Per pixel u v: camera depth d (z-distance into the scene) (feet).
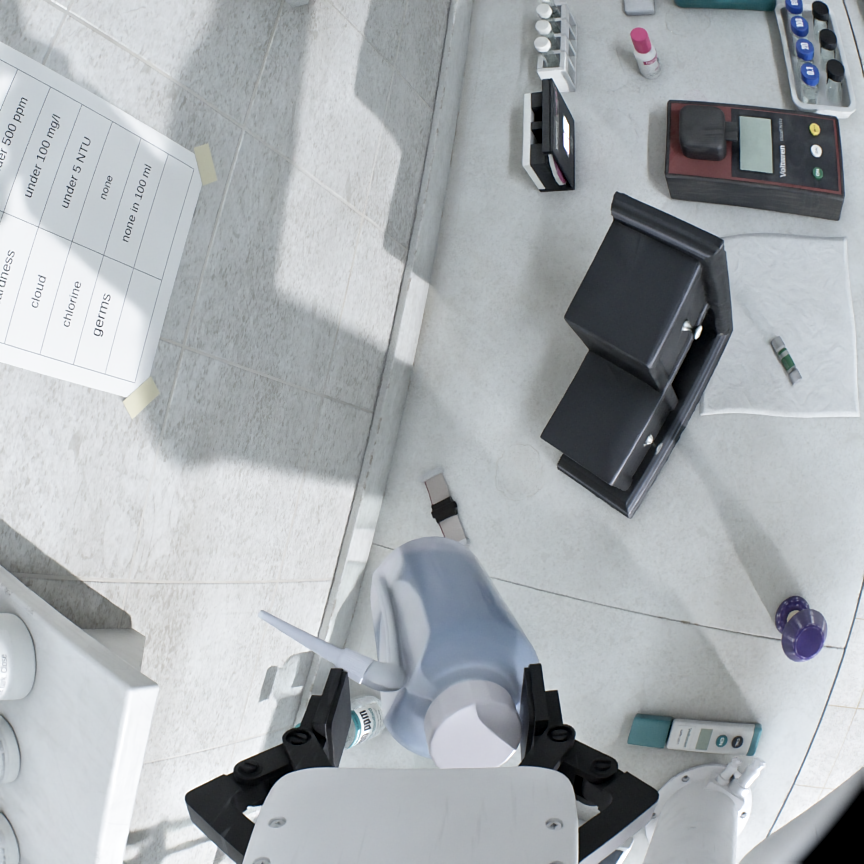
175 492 1.864
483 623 0.826
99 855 0.898
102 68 1.522
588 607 2.006
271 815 0.535
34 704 1.092
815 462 1.592
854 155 1.623
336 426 2.425
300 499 2.307
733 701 1.546
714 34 2.086
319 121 2.183
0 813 1.087
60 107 1.444
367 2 2.337
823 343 1.648
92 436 1.632
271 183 2.037
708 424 1.894
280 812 0.538
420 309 2.724
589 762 0.567
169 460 1.837
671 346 1.580
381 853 0.454
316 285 2.255
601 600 1.984
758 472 1.731
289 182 2.100
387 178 2.530
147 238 1.695
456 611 0.870
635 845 1.555
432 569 1.075
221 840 0.560
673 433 1.921
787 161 1.681
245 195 1.957
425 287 2.740
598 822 0.477
